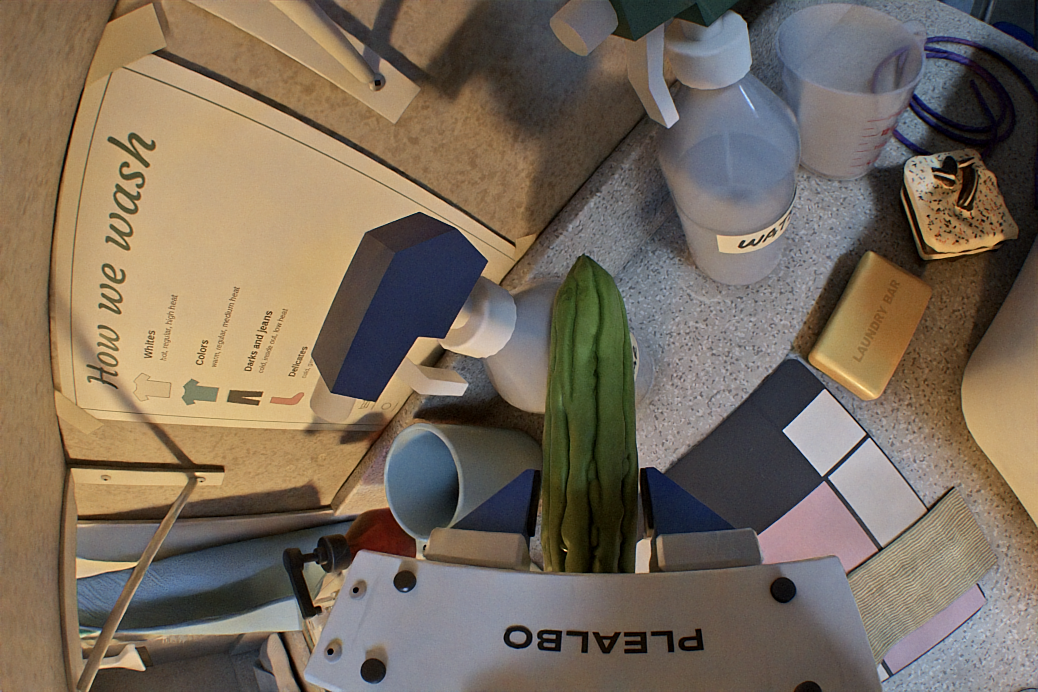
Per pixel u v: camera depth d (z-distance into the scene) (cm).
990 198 9.4
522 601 7.3
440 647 6.7
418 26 11.6
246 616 26.8
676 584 6.8
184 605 25.7
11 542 6.0
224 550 30.5
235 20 7.7
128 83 7.0
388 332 11.5
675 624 6.1
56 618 8.8
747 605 5.9
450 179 18.8
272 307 18.4
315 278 18.7
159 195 10.8
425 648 6.7
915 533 13.6
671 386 27.3
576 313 12.8
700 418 25.5
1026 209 8.6
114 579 20.8
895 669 11.8
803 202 21.5
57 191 7.4
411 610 7.5
